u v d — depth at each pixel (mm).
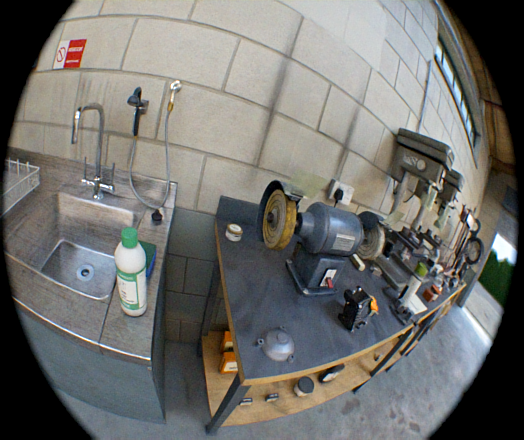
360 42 725
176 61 599
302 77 751
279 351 389
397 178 967
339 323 546
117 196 696
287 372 363
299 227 579
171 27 533
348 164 979
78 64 431
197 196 836
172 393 816
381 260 1035
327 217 564
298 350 426
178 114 685
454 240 2231
